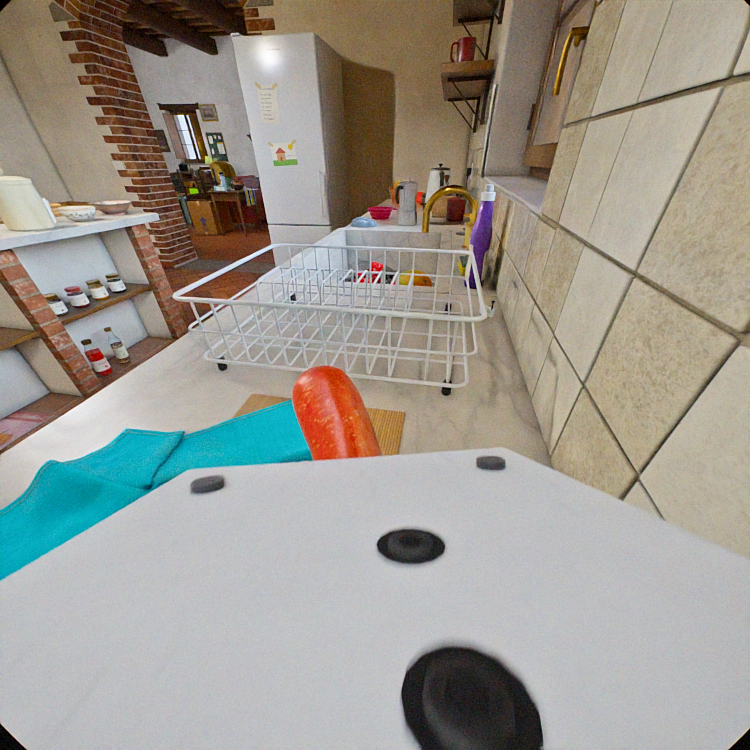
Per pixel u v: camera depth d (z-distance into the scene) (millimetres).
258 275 3824
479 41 2468
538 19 1166
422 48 2545
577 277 321
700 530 158
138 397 442
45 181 3589
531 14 1163
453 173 2956
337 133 2702
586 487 53
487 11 1704
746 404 142
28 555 264
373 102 2782
